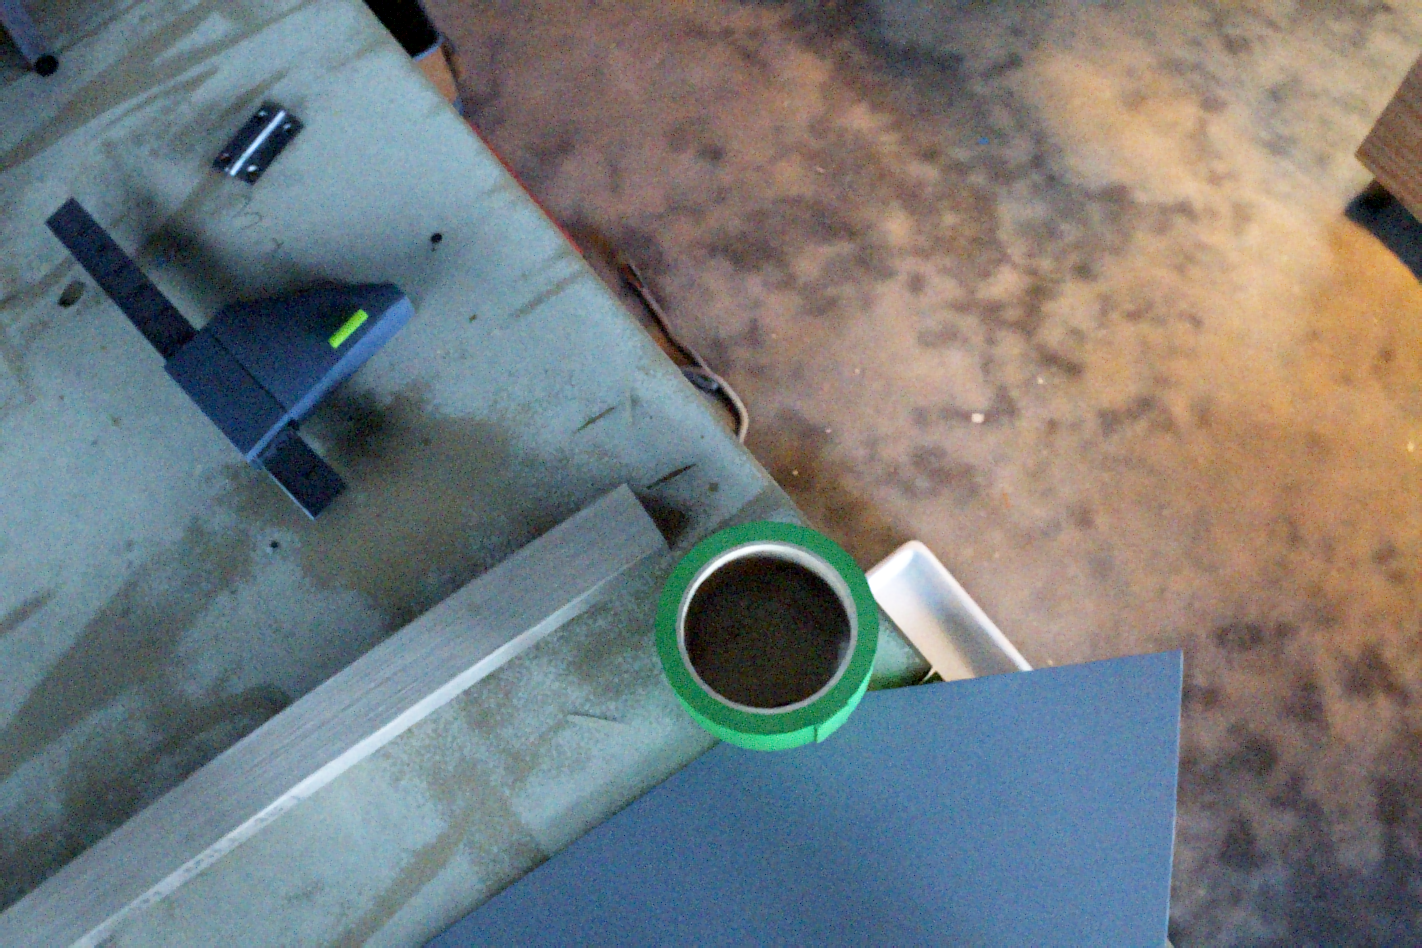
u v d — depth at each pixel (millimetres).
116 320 597
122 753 527
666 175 1741
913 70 1825
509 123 1760
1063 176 1777
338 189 627
